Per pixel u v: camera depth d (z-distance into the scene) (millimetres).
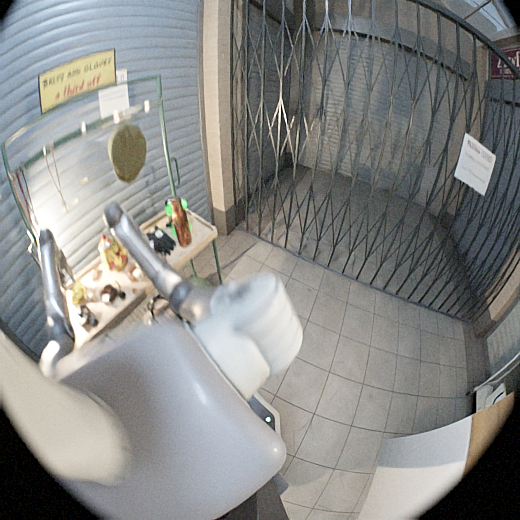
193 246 805
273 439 75
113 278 632
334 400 804
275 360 177
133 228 427
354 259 1808
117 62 664
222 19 1022
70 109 510
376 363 943
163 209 1405
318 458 499
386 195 3017
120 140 533
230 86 1411
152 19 706
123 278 644
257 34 1706
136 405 74
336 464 434
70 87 341
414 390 650
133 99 876
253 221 2308
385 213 1173
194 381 102
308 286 1575
